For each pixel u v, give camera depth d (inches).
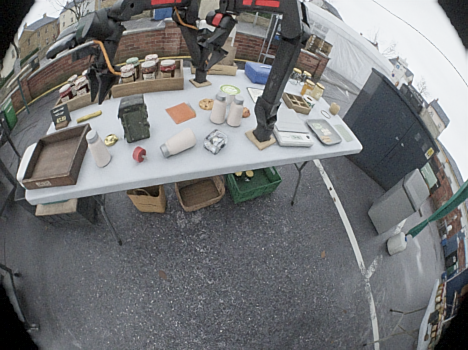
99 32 6.83
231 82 32.21
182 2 12.32
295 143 23.36
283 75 15.04
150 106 22.35
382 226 52.20
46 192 10.01
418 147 46.45
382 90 46.68
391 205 47.41
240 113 21.85
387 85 43.56
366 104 56.22
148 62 22.66
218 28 15.82
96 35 6.85
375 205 57.71
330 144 28.07
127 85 21.37
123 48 80.46
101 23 6.27
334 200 59.47
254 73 32.51
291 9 9.59
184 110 22.89
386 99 47.72
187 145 18.03
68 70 62.02
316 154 25.12
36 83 40.90
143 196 33.50
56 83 60.33
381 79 44.50
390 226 48.00
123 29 9.07
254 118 26.00
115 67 9.27
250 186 53.42
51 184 10.36
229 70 33.05
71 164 11.65
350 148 30.02
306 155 24.17
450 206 20.63
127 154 16.67
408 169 56.99
